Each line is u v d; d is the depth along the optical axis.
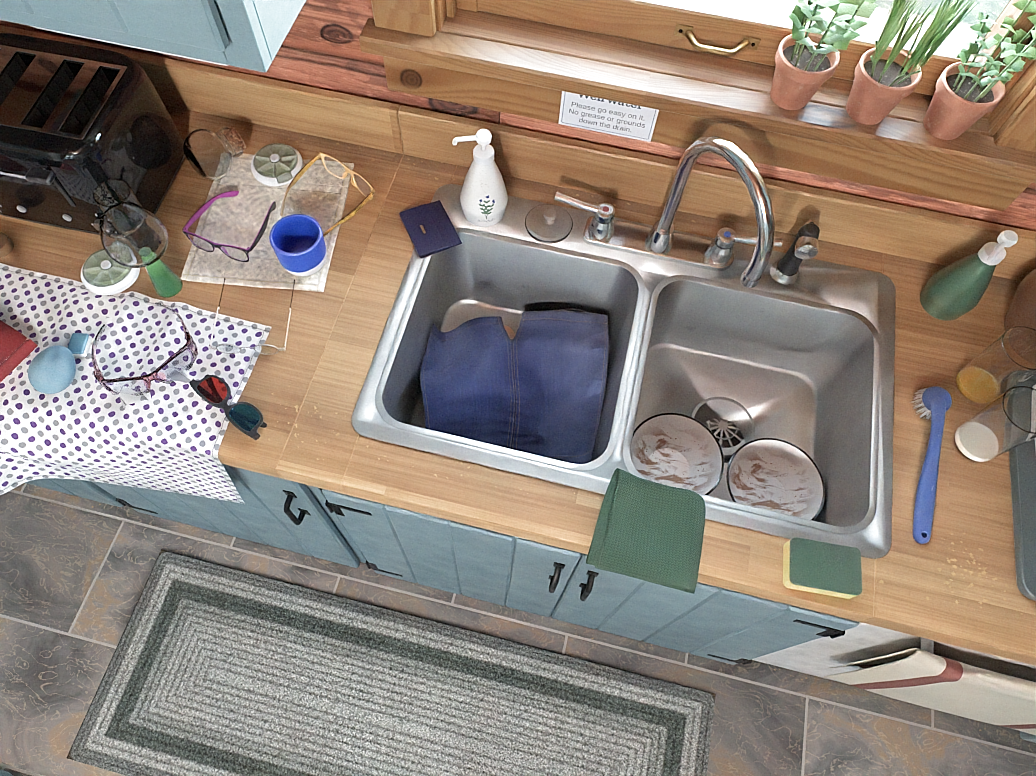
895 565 1.008
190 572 1.876
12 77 1.135
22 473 1.192
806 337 1.252
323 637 1.816
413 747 1.715
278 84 1.239
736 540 1.018
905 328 1.174
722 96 1.032
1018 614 0.983
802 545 0.984
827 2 0.870
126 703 1.742
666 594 1.248
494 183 1.161
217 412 1.083
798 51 0.990
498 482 1.047
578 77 1.042
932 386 1.130
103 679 1.762
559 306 1.345
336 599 1.854
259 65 0.815
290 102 1.259
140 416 1.076
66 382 1.066
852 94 0.997
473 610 1.860
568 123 1.155
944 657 1.160
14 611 1.834
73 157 1.056
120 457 1.104
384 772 1.691
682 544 0.982
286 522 1.491
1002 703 1.216
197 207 1.248
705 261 1.203
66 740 1.711
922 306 1.188
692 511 0.998
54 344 1.118
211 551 1.909
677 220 1.258
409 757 1.706
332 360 1.126
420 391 1.311
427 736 1.726
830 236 1.230
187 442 1.061
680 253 1.209
